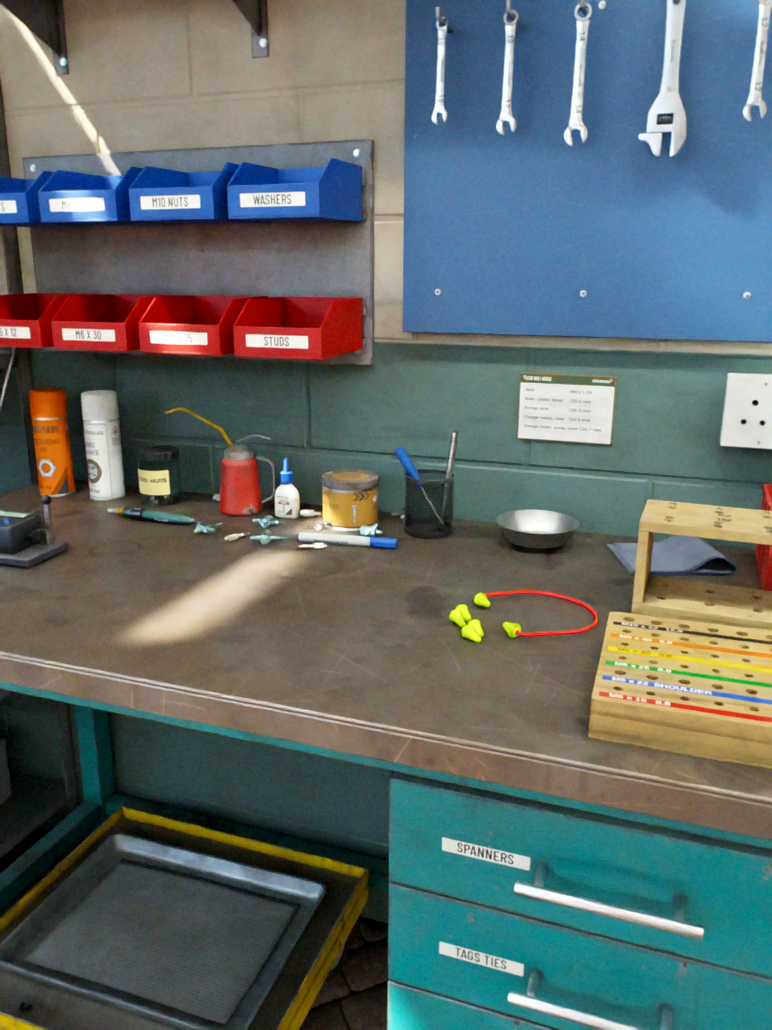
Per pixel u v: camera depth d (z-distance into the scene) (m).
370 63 1.331
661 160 1.199
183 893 1.562
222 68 1.415
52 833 1.773
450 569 1.227
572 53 1.203
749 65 1.133
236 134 1.436
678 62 1.125
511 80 1.199
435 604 1.099
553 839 0.821
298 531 1.403
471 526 1.433
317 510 1.525
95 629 1.019
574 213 1.256
